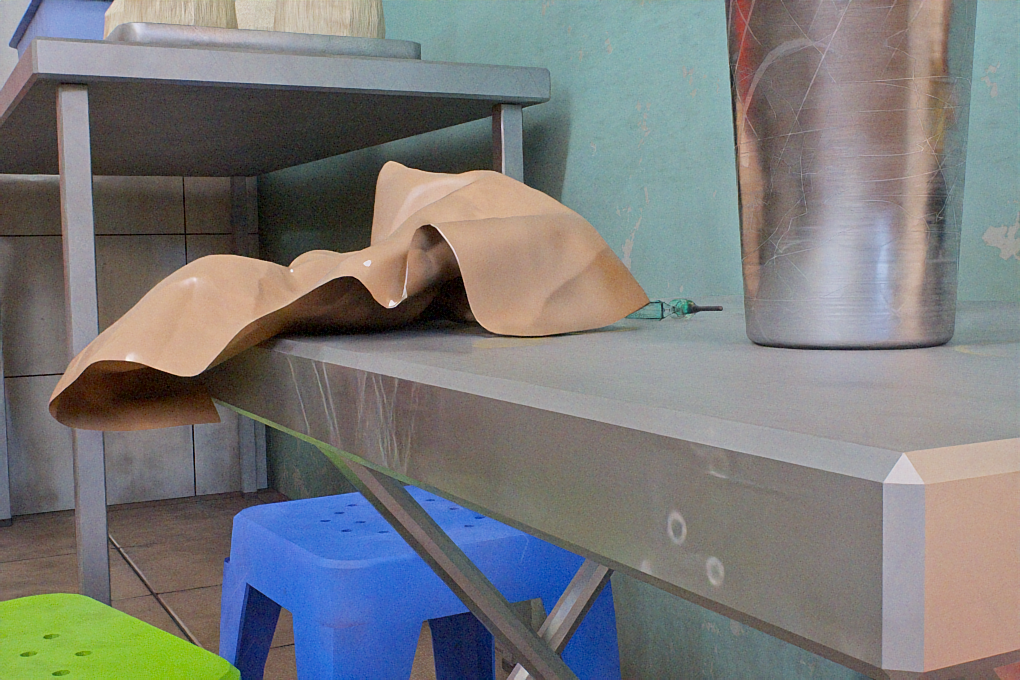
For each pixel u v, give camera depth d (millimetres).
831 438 184
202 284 476
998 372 275
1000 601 176
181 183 2232
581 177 1241
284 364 427
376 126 1424
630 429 227
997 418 202
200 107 1217
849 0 329
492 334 444
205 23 1189
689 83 1067
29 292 2121
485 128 1434
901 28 329
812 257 342
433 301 499
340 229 1914
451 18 1503
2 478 2039
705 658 1089
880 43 329
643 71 1131
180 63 1053
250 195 2293
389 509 618
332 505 958
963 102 344
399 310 457
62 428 2159
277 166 2002
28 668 585
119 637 630
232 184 2198
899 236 336
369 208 1793
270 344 448
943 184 340
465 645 1084
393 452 337
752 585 196
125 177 2185
